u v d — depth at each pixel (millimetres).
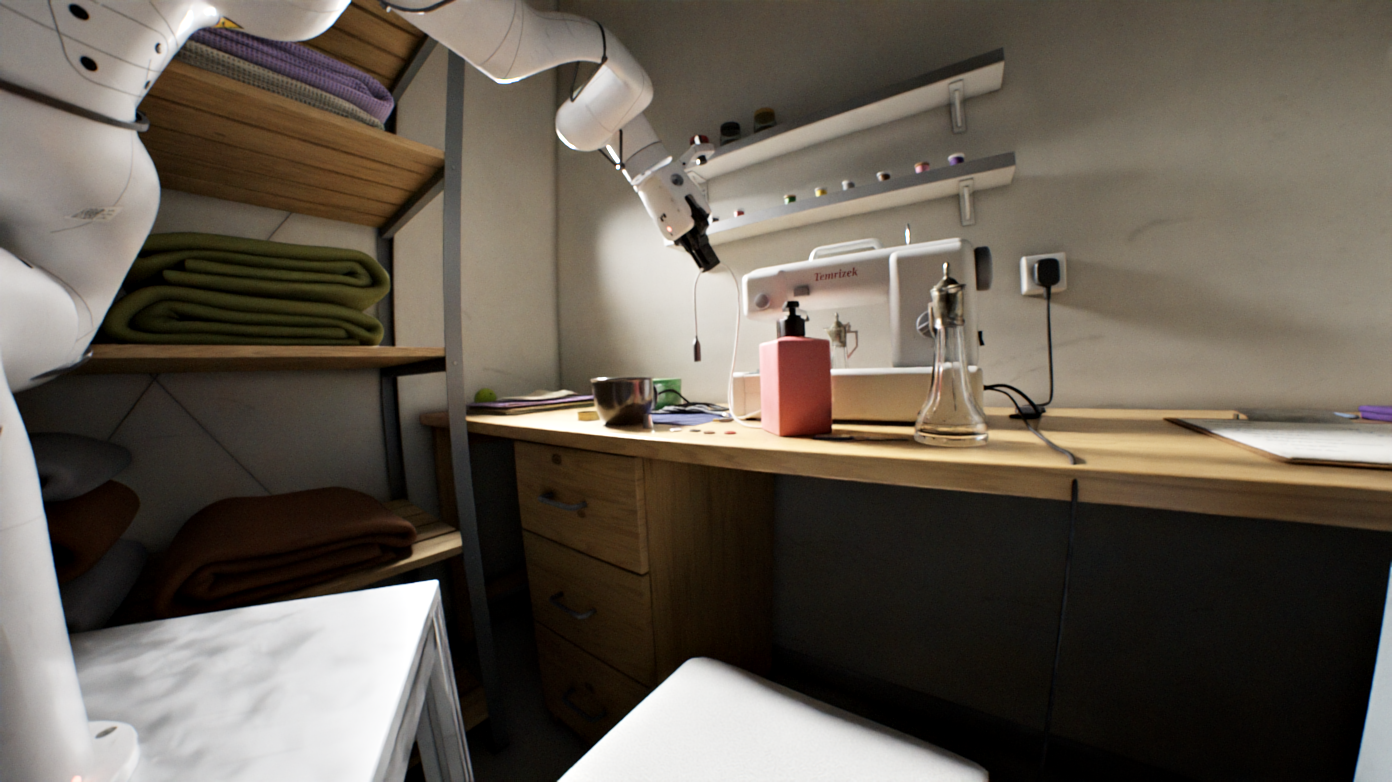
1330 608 459
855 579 921
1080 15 586
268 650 271
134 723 195
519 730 851
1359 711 441
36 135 138
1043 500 686
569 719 799
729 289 1085
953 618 789
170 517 692
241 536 538
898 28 768
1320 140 440
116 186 182
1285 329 479
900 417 557
